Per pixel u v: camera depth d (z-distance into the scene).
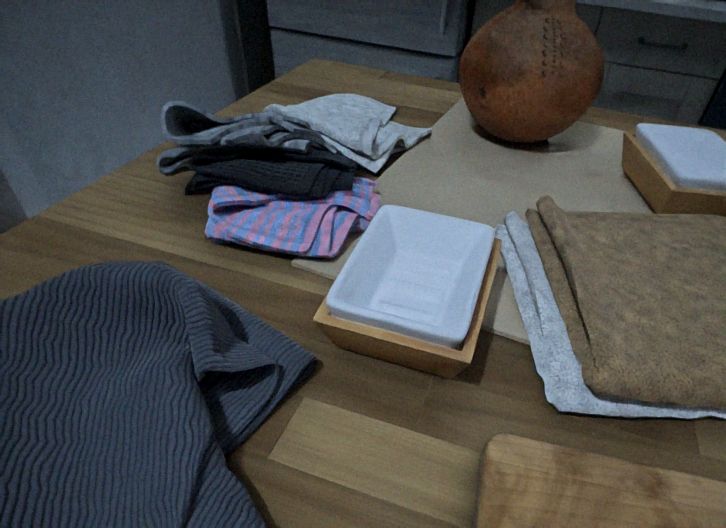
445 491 0.247
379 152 0.488
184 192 0.444
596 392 0.268
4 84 1.163
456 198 0.462
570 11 0.475
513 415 0.286
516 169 0.517
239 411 0.263
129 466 0.223
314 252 0.365
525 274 0.361
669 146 0.501
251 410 0.263
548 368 0.299
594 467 0.243
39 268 0.352
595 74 0.484
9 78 1.170
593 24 1.488
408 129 0.562
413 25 1.552
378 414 0.279
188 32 1.676
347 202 0.390
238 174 0.382
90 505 0.215
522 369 0.313
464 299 0.287
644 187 0.476
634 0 1.404
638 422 0.288
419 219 0.341
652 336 0.289
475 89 0.505
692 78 1.498
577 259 0.326
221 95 1.929
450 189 0.474
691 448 0.277
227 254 0.380
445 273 0.333
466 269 0.325
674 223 0.390
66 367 0.255
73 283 0.257
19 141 1.232
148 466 0.221
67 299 0.257
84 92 1.366
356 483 0.247
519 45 0.467
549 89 0.472
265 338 0.295
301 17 1.645
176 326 0.280
